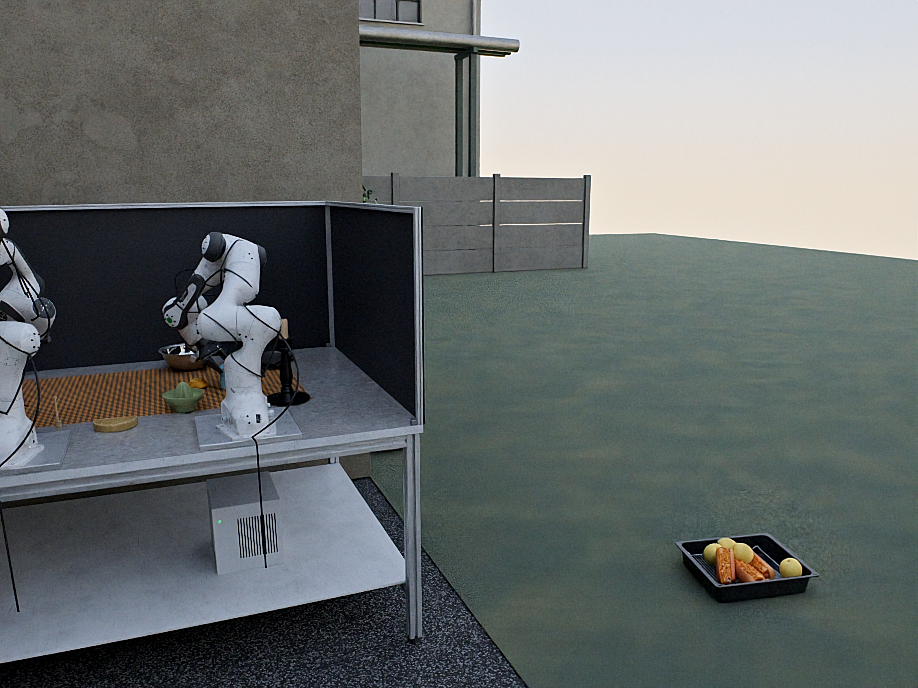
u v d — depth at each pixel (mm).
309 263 3397
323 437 2233
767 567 2862
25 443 1974
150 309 3159
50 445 2089
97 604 2333
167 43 3168
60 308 3014
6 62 2939
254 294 2272
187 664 2397
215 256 2336
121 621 2243
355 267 3010
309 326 3459
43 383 2825
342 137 3560
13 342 1913
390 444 2338
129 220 3053
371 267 2780
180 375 2959
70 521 2924
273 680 2326
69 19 2998
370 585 2479
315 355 3326
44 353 3024
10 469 1906
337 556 2675
